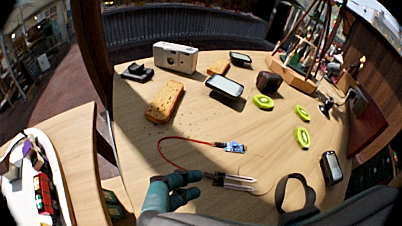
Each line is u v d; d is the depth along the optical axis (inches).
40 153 5.10
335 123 11.14
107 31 80.76
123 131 6.97
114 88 9.38
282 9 143.15
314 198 4.50
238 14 120.94
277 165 6.85
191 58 10.56
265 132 8.56
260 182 6.05
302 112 10.38
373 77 29.33
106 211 6.36
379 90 26.01
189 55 10.41
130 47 94.32
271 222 4.42
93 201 6.11
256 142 7.88
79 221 4.34
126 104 8.43
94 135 10.51
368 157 36.59
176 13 102.66
